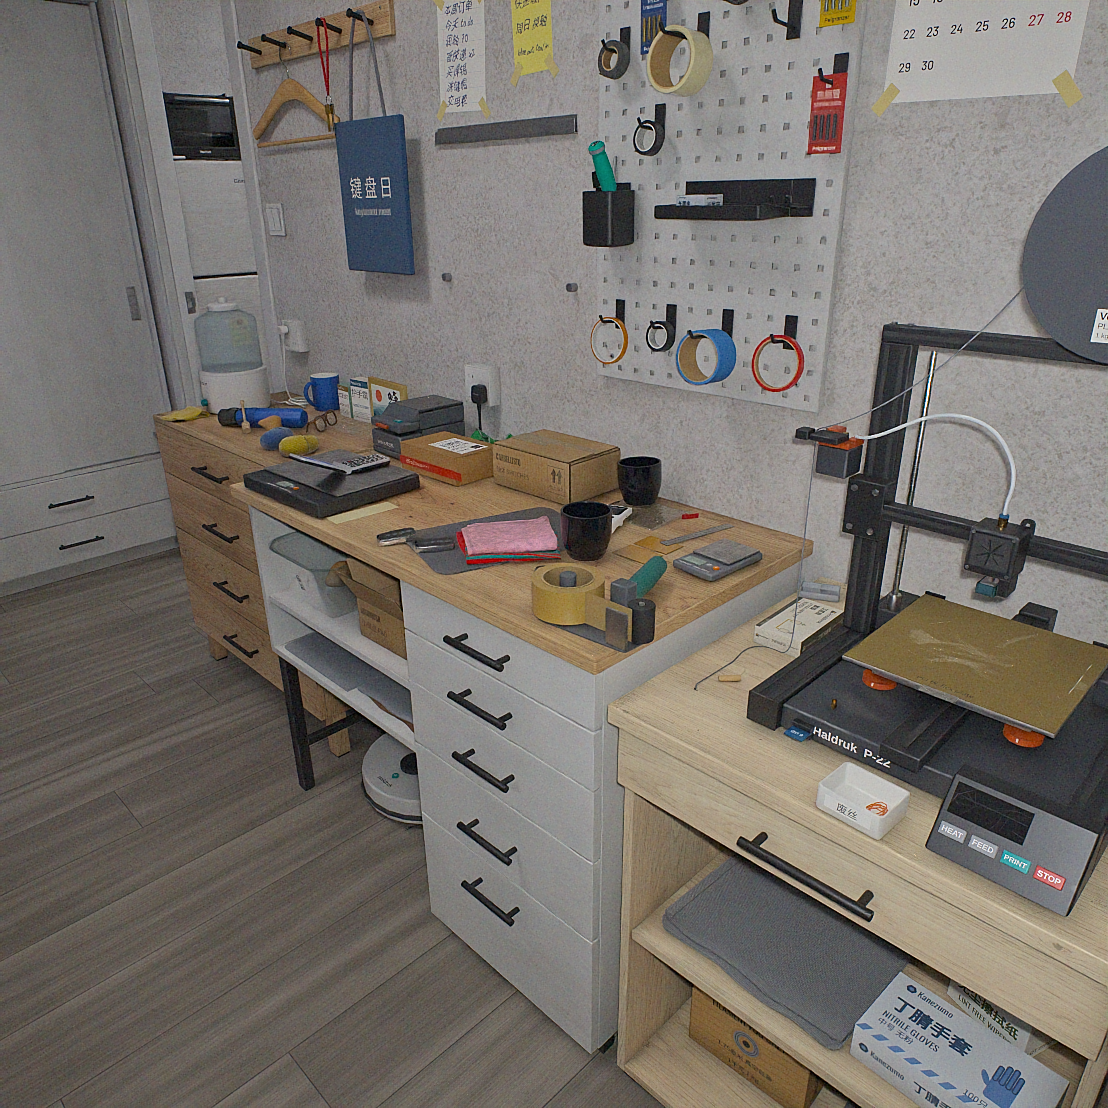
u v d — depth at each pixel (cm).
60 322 302.0
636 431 166.6
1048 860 76.1
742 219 125.7
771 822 95.4
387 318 215.5
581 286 165.9
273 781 211.4
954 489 125.3
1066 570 117.3
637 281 155.9
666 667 122.2
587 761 116.7
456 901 158.4
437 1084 138.1
